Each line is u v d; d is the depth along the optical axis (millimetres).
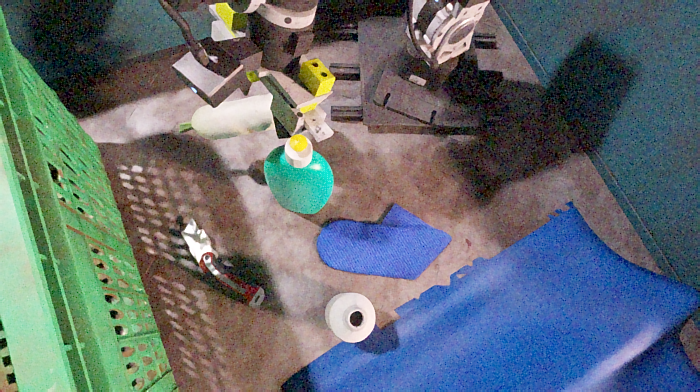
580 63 652
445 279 579
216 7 362
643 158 614
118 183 546
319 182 409
